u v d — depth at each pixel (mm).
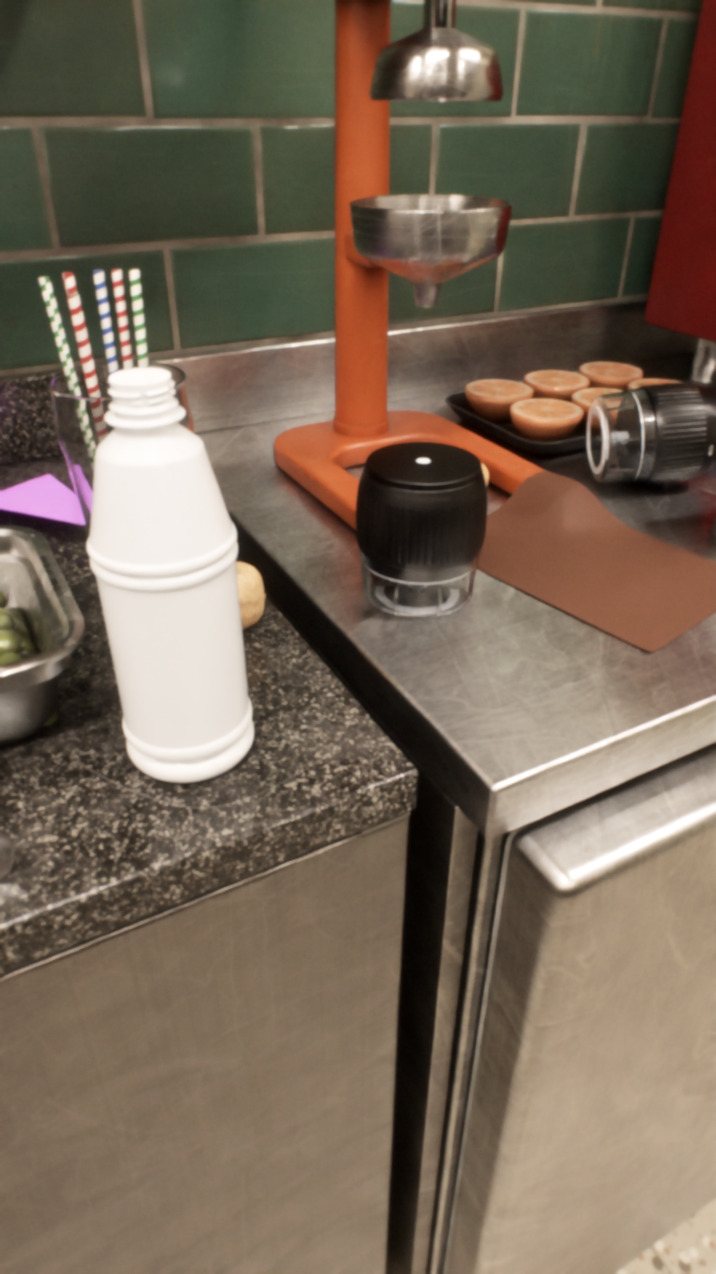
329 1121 575
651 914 496
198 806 404
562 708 471
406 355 937
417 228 571
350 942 479
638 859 455
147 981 410
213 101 738
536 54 859
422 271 604
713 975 605
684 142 924
